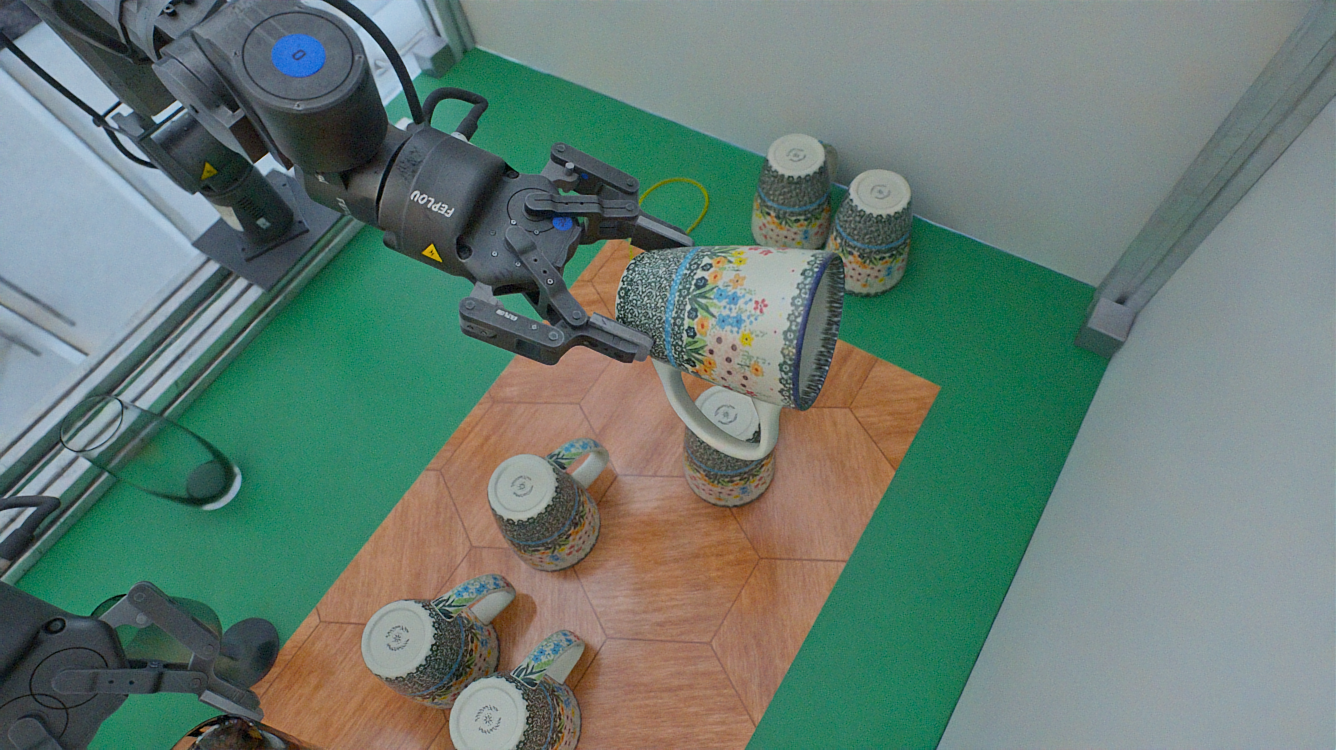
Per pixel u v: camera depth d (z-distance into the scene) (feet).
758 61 2.504
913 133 2.388
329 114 1.096
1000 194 2.392
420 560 2.266
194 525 2.394
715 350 1.264
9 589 1.227
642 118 3.039
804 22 2.273
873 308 2.526
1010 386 2.349
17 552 1.244
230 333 2.609
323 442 2.489
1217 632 0.886
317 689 2.119
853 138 2.550
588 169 1.440
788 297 1.191
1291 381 1.045
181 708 2.133
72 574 2.356
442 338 2.635
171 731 2.106
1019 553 2.112
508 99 3.167
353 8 1.213
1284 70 1.555
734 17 2.407
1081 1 1.783
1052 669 1.376
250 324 2.678
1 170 3.811
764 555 2.176
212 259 2.765
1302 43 1.500
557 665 1.996
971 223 2.565
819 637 2.061
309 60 1.089
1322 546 0.777
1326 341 1.008
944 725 1.931
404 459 2.432
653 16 2.602
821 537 2.184
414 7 5.419
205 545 2.358
